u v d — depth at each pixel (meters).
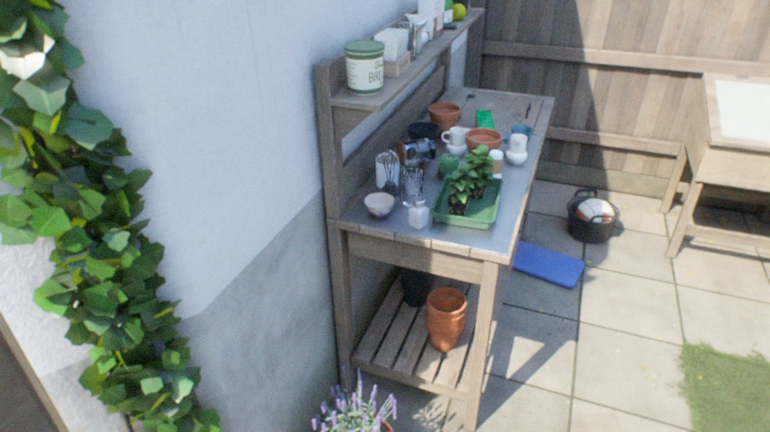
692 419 1.974
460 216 1.564
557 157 3.485
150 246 0.965
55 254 0.868
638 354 2.252
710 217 3.174
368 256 1.694
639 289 2.615
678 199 3.327
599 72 3.112
